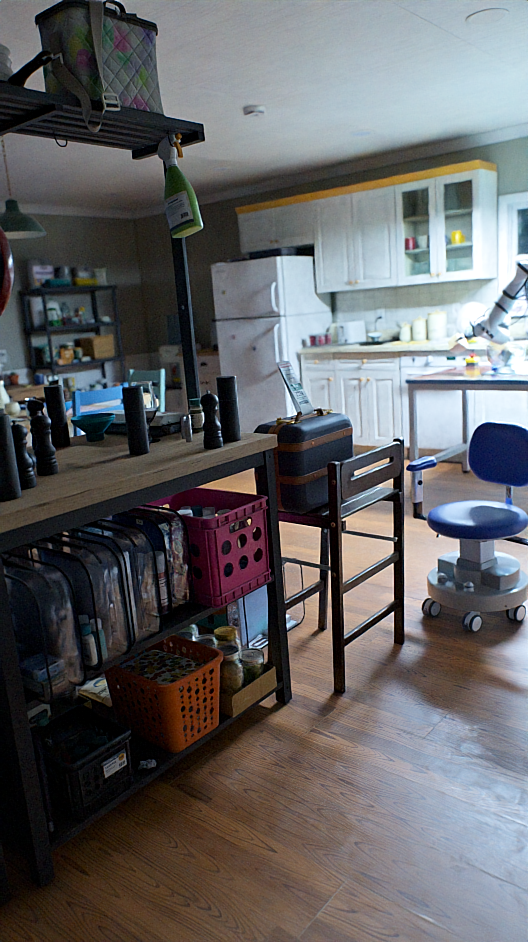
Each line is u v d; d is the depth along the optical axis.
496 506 2.911
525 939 1.448
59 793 1.793
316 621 2.974
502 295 4.107
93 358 7.312
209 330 7.595
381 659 2.618
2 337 6.843
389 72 3.737
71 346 7.278
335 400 6.044
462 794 1.881
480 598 2.740
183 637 2.202
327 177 6.296
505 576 2.765
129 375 5.130
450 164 5.597
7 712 1.578
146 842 1.798
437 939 1.464
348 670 2.559
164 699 1.945
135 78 1.933
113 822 1.879
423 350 5.491
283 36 3.124
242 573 2.110
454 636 2.750
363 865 1.670
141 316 8.128
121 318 7.913
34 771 1.631
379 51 3.408
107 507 1.737
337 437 2.380
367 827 1.790
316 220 6.113
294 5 2.810
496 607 2.744
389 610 2.618
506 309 4.120
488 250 5.391
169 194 2.112
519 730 2.134
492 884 1.589
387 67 3.654
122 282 7.881
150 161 5.428
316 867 1.675
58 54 1.826
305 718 2.283
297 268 6.096
